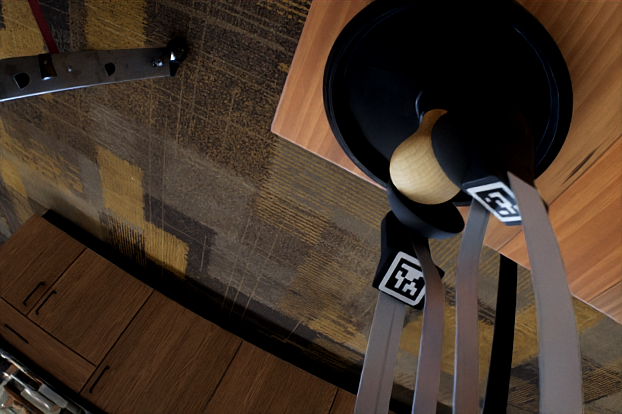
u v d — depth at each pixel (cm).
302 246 159.0
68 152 183.0
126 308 211.8
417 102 20.0
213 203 162.7
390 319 15.2
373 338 14.5
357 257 150.5
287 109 26.2
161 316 215.5
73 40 129.5
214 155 142.8
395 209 16.4
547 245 8.9
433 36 17.4
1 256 204.0
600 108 17.7
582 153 19.8
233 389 202.2
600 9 14.6
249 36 104.4
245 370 210.6
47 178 212.8
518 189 10.3
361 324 182.6
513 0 15.1
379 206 128.9
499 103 13.0
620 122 17.6
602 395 151.0
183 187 163.5
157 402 186.2
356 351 203.3
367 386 13.3
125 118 148.1
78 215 227.5
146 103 137.9
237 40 106.6
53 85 80.3
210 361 208.2
